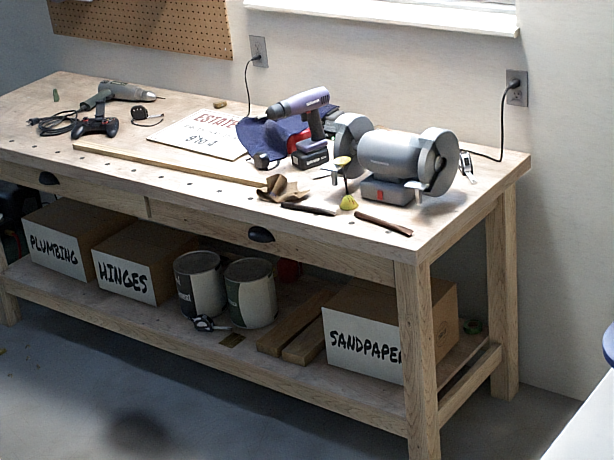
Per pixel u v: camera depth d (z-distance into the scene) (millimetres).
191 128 3685
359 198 3101
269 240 3187
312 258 3130
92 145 3622
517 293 3536
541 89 3149
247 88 3740
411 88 3428
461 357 3440
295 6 3526
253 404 3742
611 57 2974
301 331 3622
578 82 3067
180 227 3434
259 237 3192
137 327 3852
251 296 3658
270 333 3611
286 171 3319
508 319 3456
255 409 3716
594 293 3353
